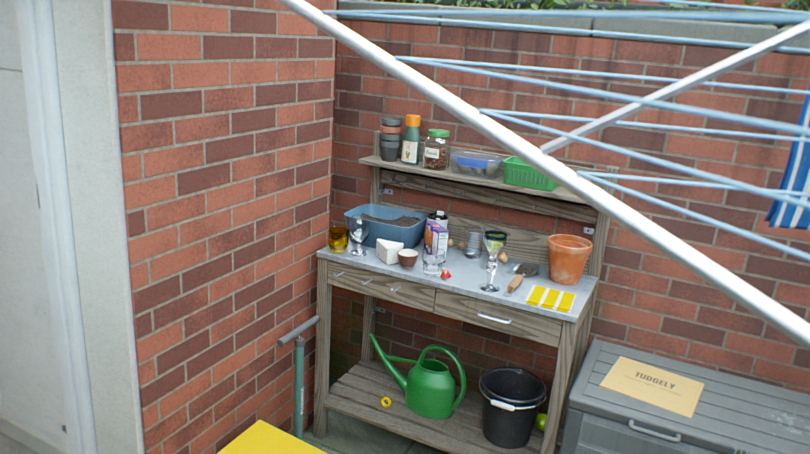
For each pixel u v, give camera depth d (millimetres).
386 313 2836
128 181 1545
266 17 1892
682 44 2022
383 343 2887
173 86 1615
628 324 2341
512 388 2477
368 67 2561
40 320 2030
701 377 2148
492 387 2459
